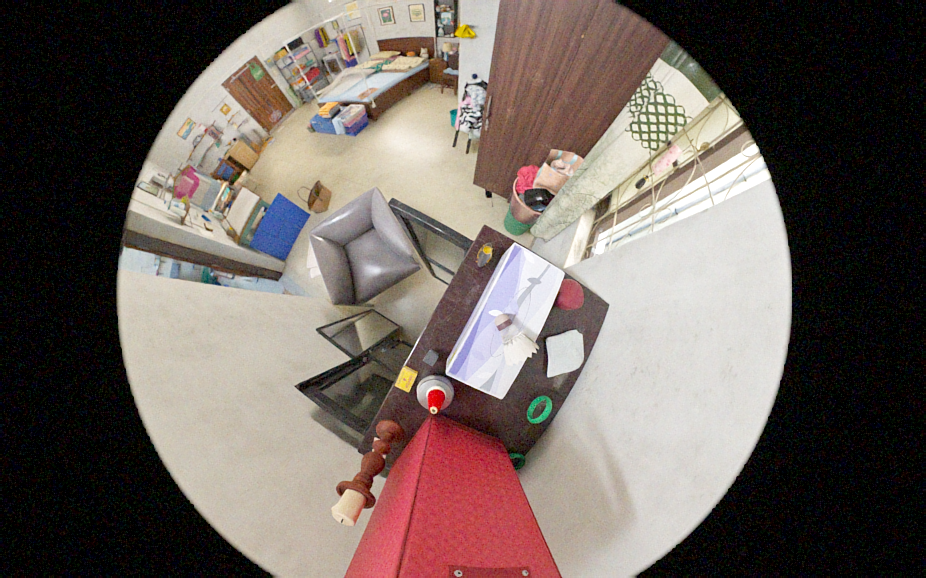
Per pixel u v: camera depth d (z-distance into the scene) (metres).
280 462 0.234
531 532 0.116
